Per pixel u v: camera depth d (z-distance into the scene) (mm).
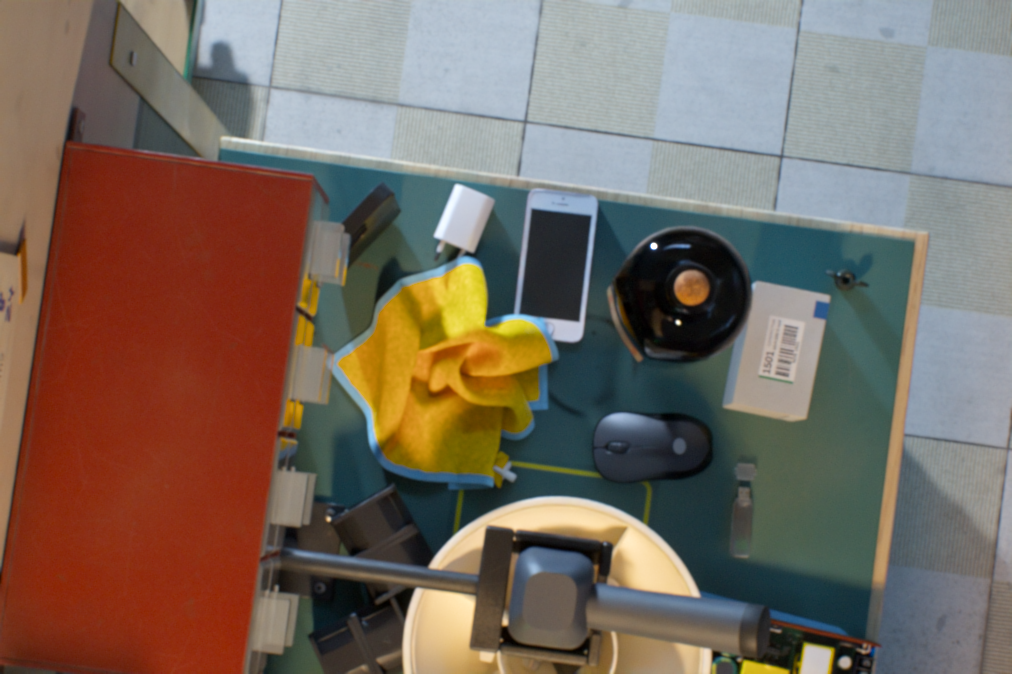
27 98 1371
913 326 2064
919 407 2907
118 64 1624
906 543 2899
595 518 1967
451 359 2029
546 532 1825
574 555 1767
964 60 2928
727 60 2929
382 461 2039
